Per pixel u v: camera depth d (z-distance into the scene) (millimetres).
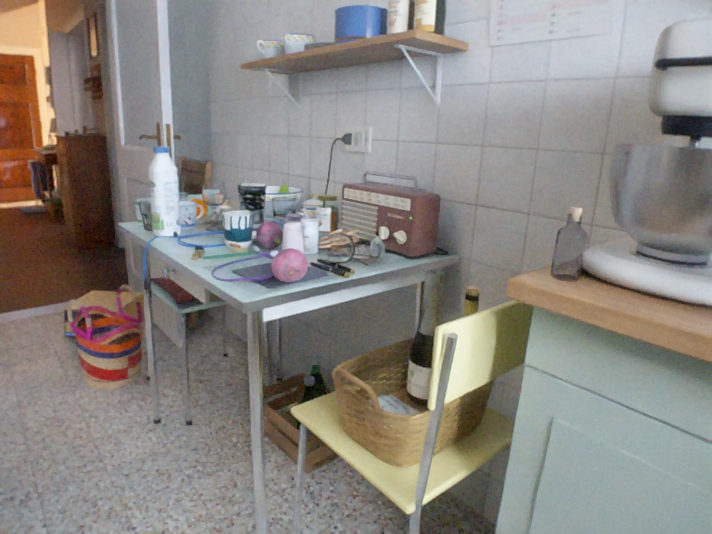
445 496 1413
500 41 1064
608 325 548
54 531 1212
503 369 818
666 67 529
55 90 4882
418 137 1309
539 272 678
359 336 1660
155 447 1581
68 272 3440
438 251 1286
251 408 1007
